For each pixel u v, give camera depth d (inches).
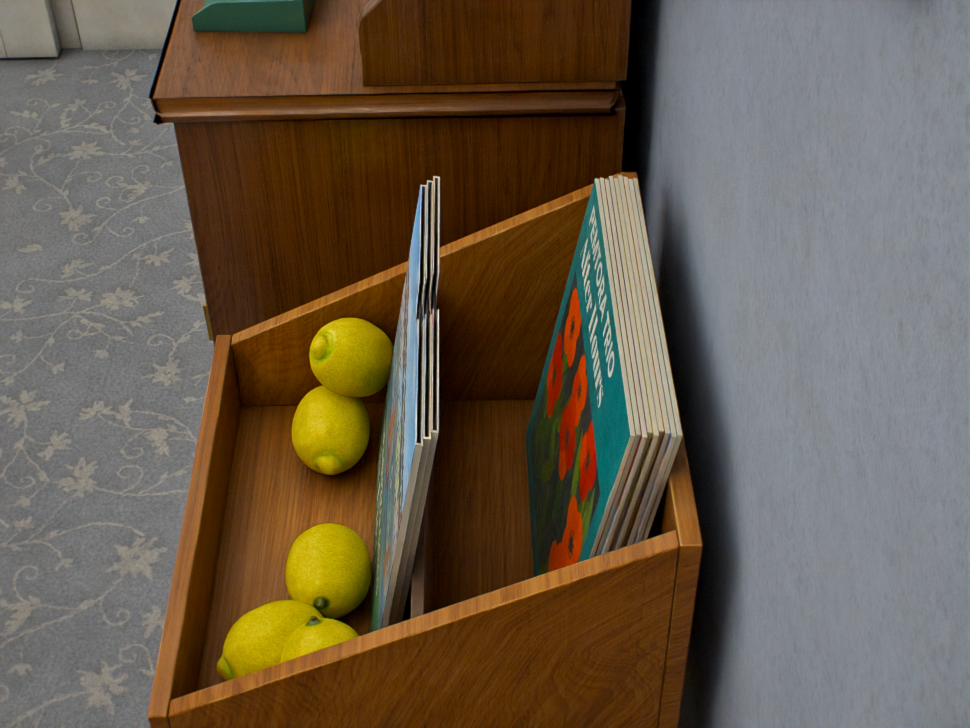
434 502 53.92
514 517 53.31
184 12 58.10
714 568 43.19
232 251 58.40
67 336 95.31
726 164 39.70
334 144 55.07
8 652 76.03
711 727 44.41
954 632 21.55
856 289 26.60
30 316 96.91
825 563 29.43
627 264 44.80
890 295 24.45
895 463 24.38
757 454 36.25
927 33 22.19
